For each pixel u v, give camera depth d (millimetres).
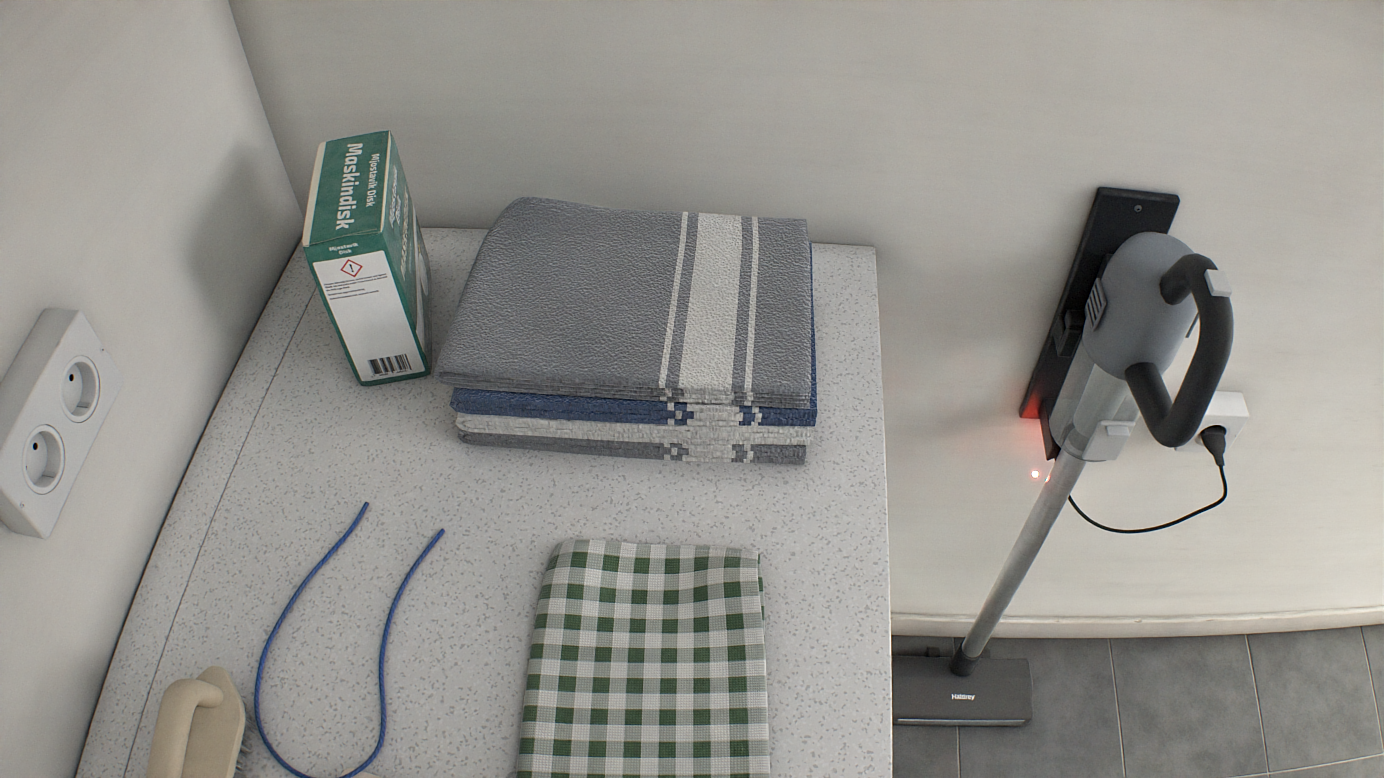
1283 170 821
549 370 718
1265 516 1287
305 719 619
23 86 510
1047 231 916
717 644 657
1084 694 1524
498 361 724
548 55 807
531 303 766
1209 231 892
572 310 760
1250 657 1548
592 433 752
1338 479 1205
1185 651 1566
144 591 681
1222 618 1533
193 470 763
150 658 641
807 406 716
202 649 651
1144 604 1513
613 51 801
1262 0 689
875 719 629
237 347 854
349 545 719
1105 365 860
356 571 703
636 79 822
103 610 637
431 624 675
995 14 741
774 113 840
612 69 815
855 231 939
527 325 750
